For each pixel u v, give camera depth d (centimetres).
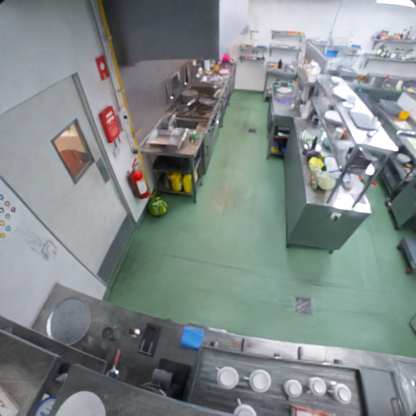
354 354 112.8
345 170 161.7
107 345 122.4
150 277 247.1
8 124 101.8
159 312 220.5
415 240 240.0
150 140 265.4
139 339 125.8
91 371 51.1
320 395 67.8
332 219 206.2
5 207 103.8
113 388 48.2
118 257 259.3
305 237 238.6
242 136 433.3
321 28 420.5
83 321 131.8
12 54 92.2
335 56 450.9
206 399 72.4
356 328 196.3
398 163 295.0
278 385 74.5
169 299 229.9
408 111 322.9
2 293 106.0
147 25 147.5
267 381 71.1
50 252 142.0
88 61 143.9
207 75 443.0
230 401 71.8
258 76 549.8
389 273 232.9
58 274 152.7
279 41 465.4
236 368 79.9
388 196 318.9
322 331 198.5
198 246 273.0
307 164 233.2
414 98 314.1
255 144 413.8
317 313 211.4
